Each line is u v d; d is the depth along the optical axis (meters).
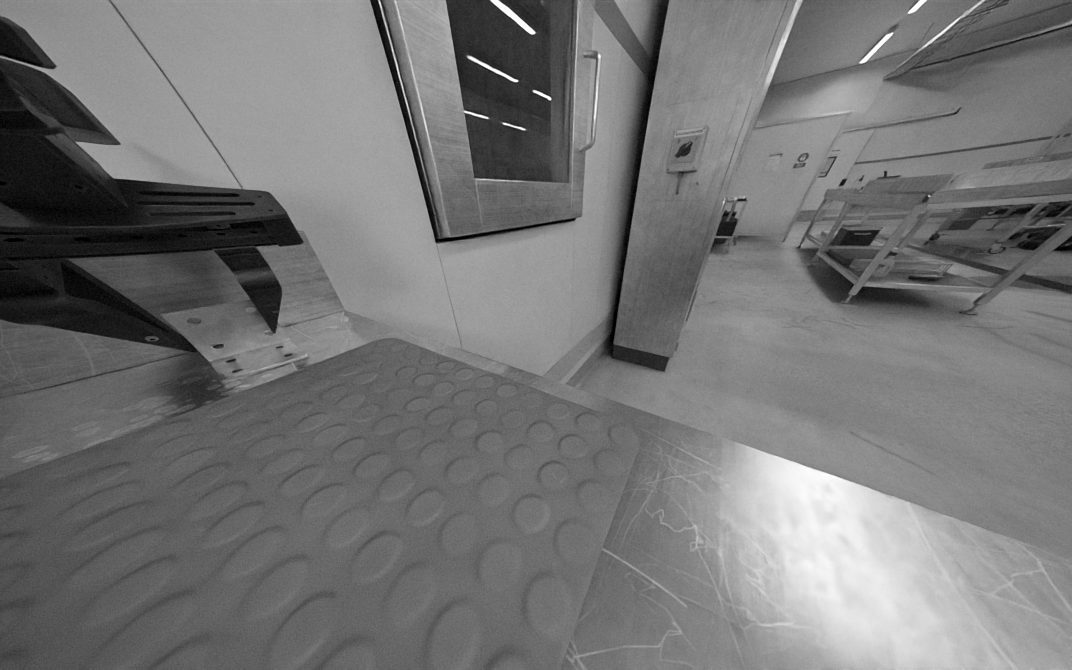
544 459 0.141
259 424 0.168
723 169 1.074
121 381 0.216
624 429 0.158
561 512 0.118
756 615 0.093
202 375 0.220
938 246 4.532
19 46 0.123
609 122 0.988
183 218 0.166
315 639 0.088
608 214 1.226
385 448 0.150
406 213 0.461
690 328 2.170
